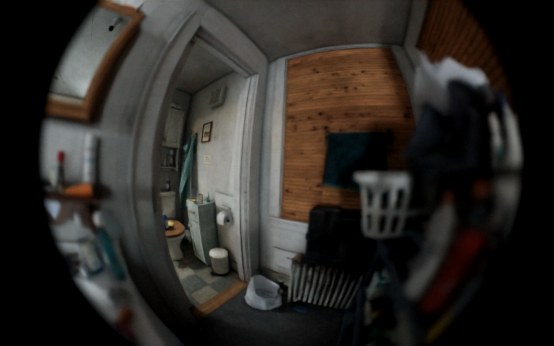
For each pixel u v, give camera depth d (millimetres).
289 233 1015
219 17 581
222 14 592
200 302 551
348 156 815
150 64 332
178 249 1065
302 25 757
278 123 1127
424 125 276
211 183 1359
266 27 792
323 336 322
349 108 895
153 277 270
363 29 657
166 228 1004
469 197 91
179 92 1628
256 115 1092
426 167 176
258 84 1096
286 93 1144
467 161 99
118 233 217
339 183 821
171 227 1090
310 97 1040
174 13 303
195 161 1555
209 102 1438
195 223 1131
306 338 326
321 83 1007
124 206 278
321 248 752
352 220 690
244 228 991
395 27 492
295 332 392
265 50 1085
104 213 182
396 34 556
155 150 532
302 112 1061
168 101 574
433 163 159
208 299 617
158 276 300
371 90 819
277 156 1103
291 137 1086
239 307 615
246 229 989
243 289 850
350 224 690
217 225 1284
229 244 1190
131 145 314
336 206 814
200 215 1125
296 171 1042
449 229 89
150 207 380
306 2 523
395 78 720
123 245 219
